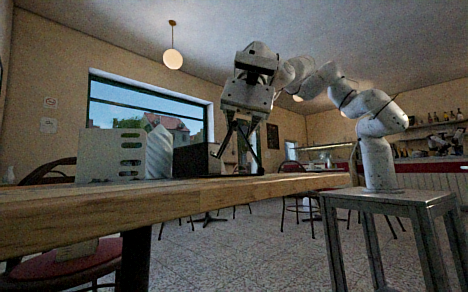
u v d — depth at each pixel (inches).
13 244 3.74
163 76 152.01
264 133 234.26
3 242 3.67
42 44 108.31
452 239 30.51
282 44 135.52
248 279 55.73
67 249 29.16
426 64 177.31
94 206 4.54
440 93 217.30
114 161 17.24
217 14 108.45
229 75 173.91
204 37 125.39
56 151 105.47
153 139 21.06
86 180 16.69
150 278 59.17
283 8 106.86
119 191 6.45
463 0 112.87
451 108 211.24
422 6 113.99
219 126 185.10
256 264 63.91
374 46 145.54
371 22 122.01
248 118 216.95
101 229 4.58
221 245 80.52
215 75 173.01
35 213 3.95
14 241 3.75
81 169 16.76
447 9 117.94
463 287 29.72
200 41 128.92
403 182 155.65
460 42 149.89
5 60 88.94
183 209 5.98
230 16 110.07
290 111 285.74
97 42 125.26
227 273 59.20
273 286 52.34
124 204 4.94
